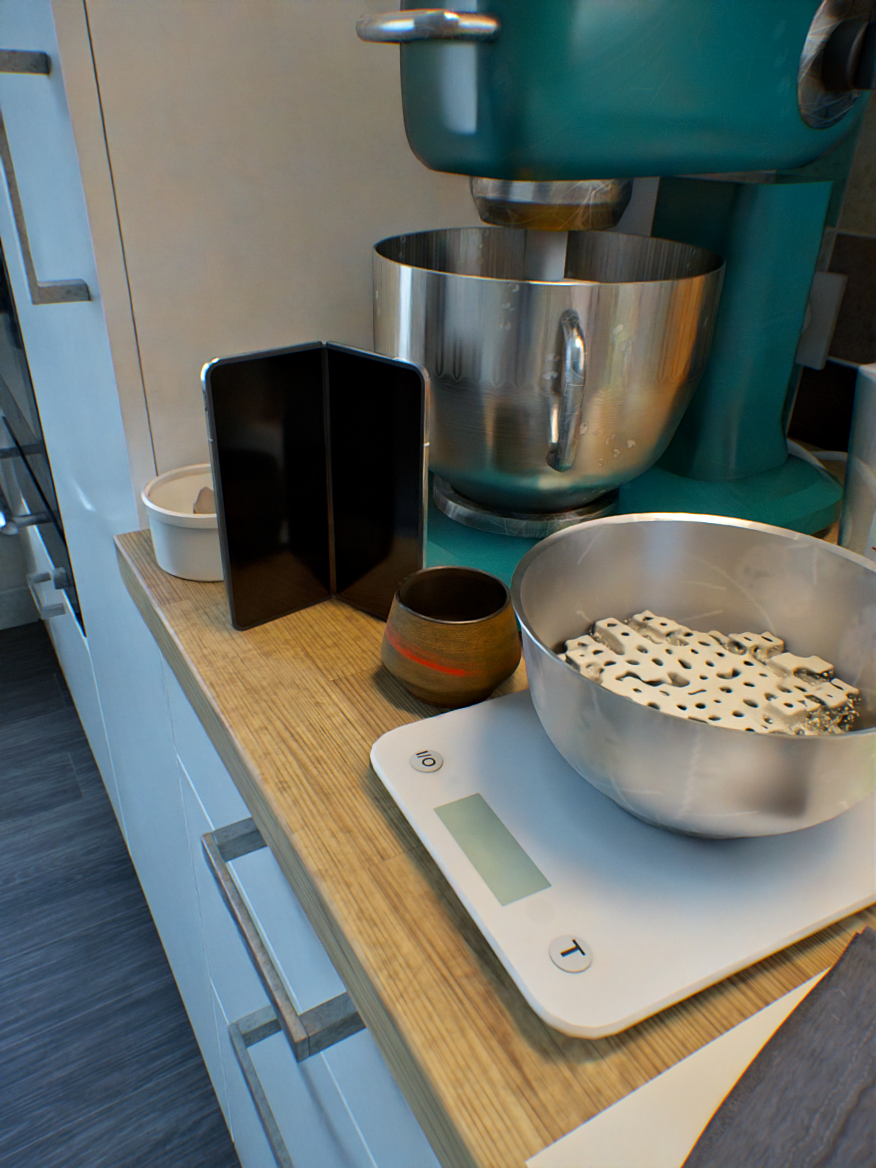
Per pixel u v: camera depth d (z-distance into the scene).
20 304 0.932
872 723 0.367
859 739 0.283
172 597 0.548
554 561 0.396
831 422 0.796
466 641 0.427
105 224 0.538
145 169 0.534
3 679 1.983
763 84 0.484
